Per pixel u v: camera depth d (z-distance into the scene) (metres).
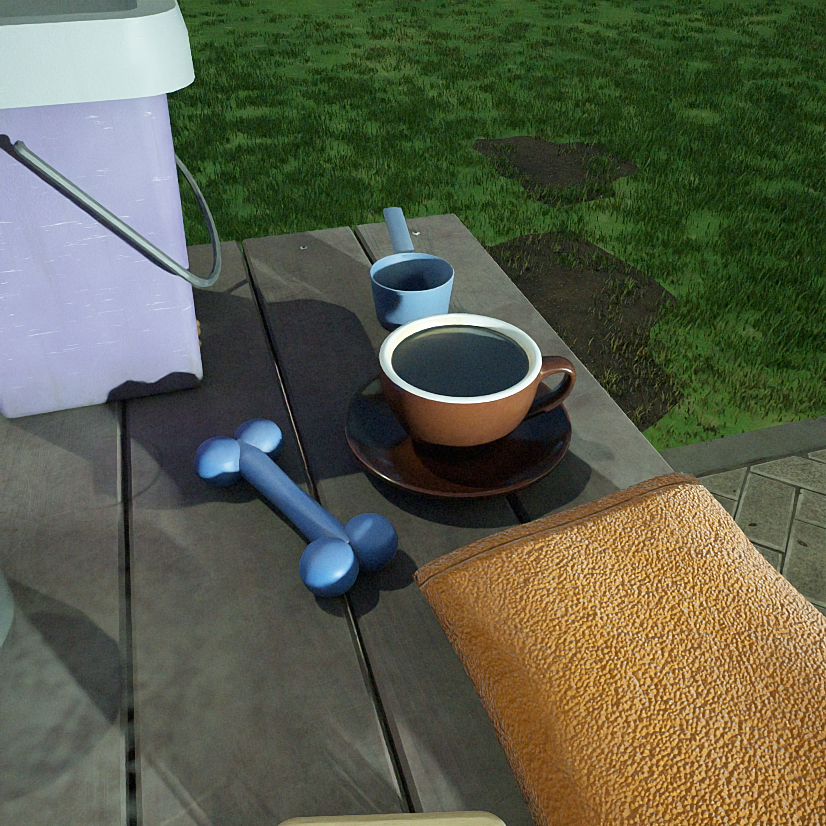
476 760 0.360
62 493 0.500
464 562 0.400
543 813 0.308
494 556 0.400
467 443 0.481
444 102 3.685
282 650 0.406
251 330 0.657
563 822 0.303
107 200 0.481
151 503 0.493
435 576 0.397
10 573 0.447
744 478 1.617
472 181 2.915
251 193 2.808
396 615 0.424
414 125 3.445
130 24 0.416
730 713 0.332
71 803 0.344
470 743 0.366
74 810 0.341
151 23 0.422
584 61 4.265
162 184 0.487
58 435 0.546
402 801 0.346
